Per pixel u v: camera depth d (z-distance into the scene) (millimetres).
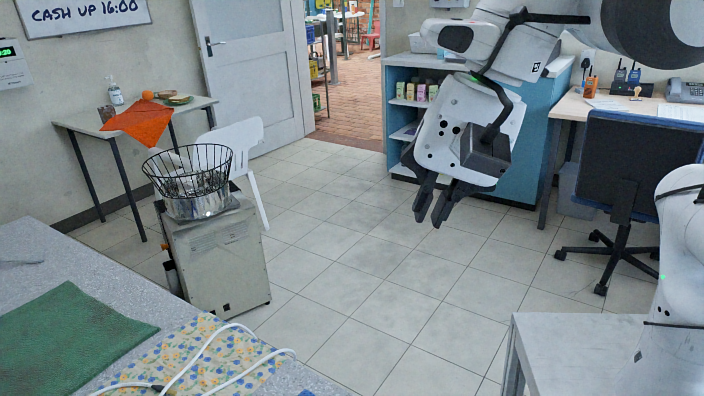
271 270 2458
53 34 2616
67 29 2670
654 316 659
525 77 427
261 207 2771
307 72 4273
